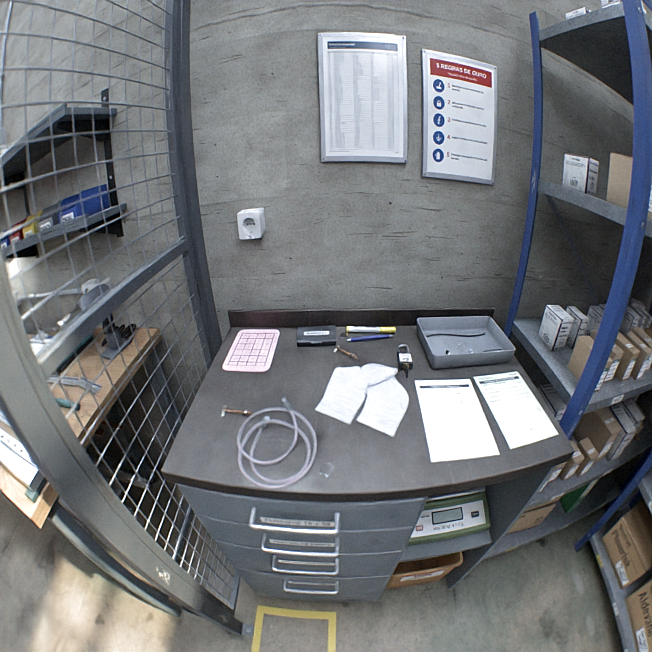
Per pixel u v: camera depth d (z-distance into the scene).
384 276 0.837
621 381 0.482
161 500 1.226
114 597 0.714
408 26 0.528
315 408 0.586
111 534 0.311
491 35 0.502
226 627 0.643
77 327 0.320
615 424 0.622
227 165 0.711
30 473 0.330
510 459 0.432
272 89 0.622
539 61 0.445
